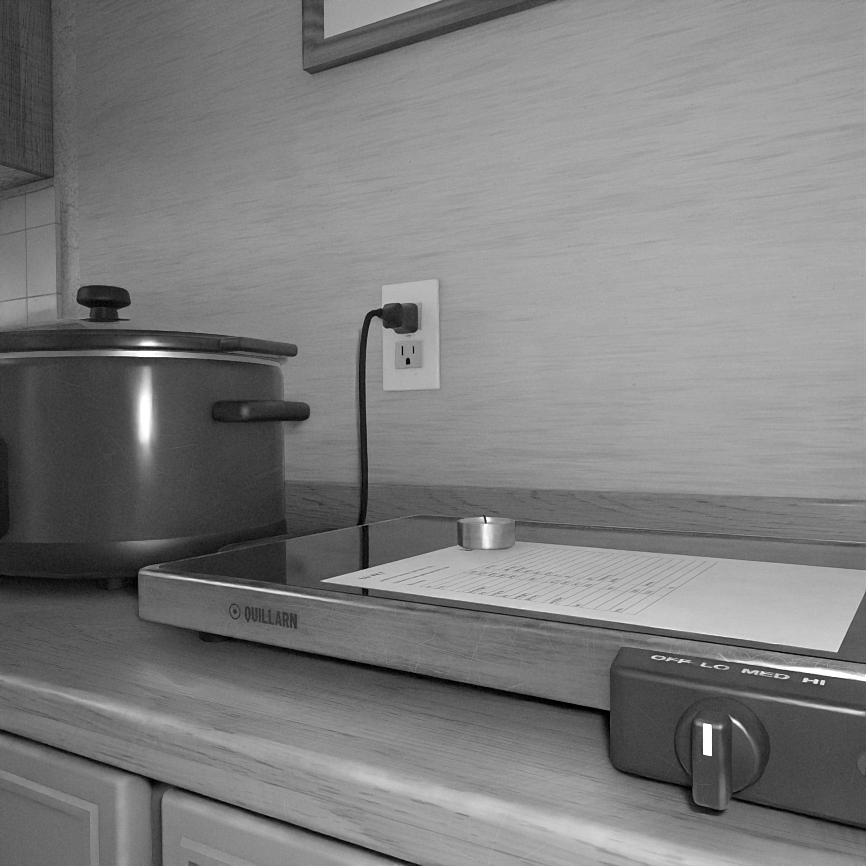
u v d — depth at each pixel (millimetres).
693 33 665
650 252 686
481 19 759
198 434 580
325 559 461
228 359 603
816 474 623
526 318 747
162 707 336
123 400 555
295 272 890
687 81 668
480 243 771
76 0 1080
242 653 415
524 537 541
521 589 371
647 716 253
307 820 286
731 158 651
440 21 769
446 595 360
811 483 625
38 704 368
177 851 333
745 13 644
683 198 671
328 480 871
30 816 387
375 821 270
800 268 626
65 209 1100
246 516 615
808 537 605
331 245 864
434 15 772
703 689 244
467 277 779
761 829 230
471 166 774
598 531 567
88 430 552
